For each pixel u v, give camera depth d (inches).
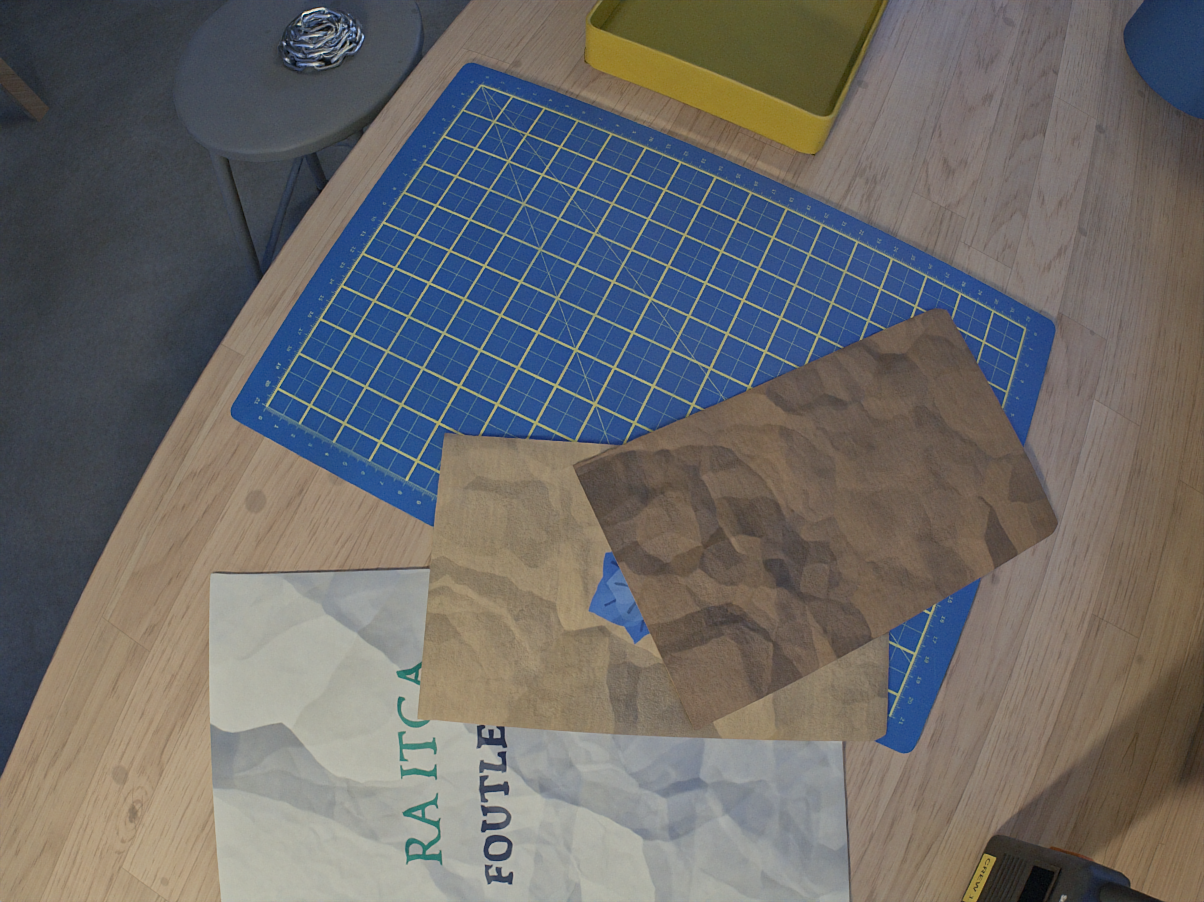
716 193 20.89
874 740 17.26
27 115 63.72
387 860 16.52
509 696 17.50
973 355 19.81
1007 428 19.24
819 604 17.99
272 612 17.93
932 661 17.78
